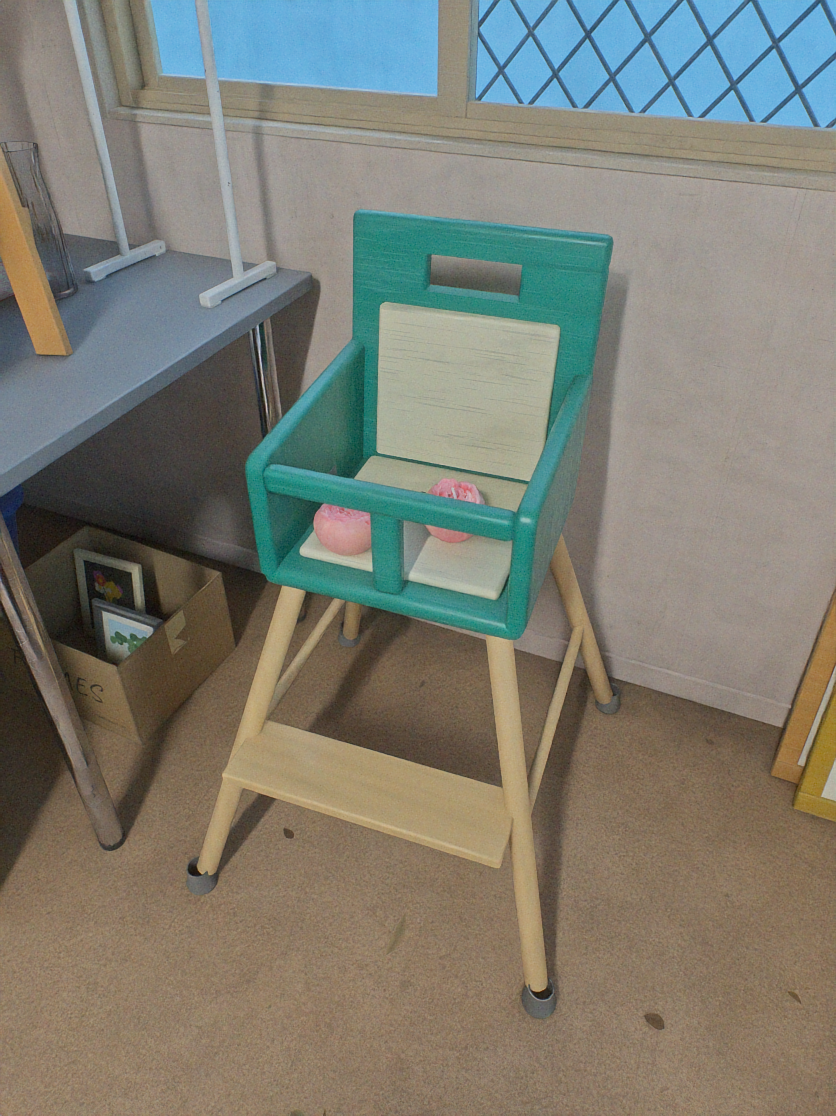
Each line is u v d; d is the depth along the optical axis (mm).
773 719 1500
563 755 1458
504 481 1125
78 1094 1040
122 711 1429
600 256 964
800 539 1282
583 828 1342
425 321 1058
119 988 1142
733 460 1252
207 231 1398
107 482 1900
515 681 977
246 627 1718
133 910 1231
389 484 1119
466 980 1151
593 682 1464
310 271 1361
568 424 951
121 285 1277
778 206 1035
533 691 1577
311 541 1018
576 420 967
